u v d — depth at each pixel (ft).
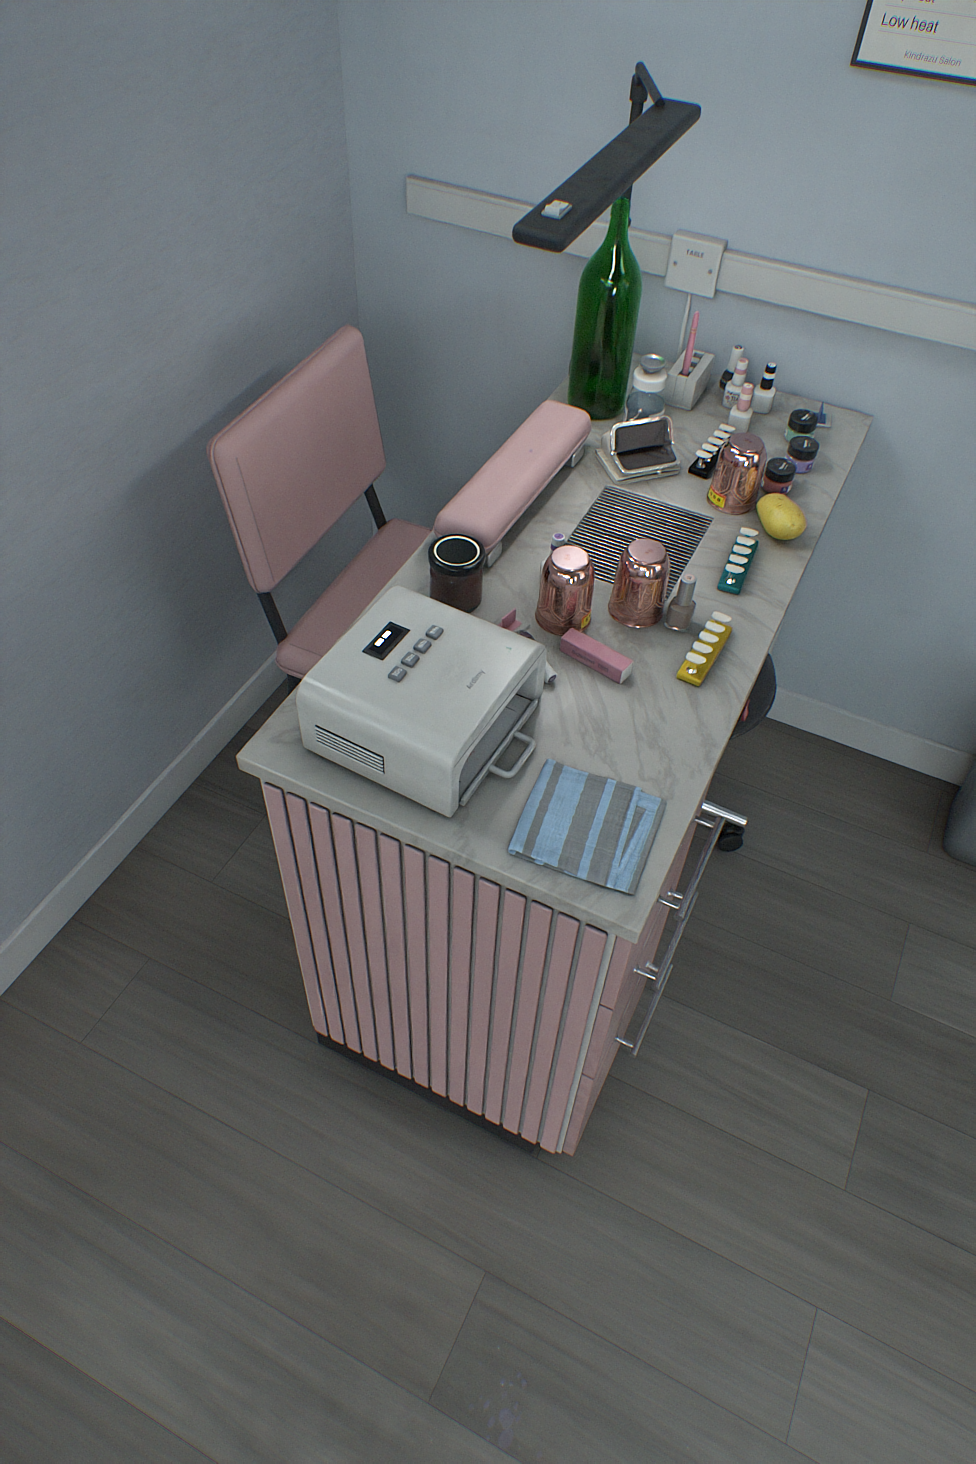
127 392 5.053
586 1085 4.436
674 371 5.447
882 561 6.208
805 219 5.127
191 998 5.842
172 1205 5.111
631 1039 5.759
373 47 5.535
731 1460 4.503
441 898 3.825
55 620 5.166
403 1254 4.993
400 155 5.869
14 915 5.726
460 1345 4.750
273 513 5.162
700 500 4.990
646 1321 4.839
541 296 6.052
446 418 6.982
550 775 3.778
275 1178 5.208
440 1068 5.009
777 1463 4.503
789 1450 4.535
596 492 5.008
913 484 5.794
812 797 6.959
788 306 5.375
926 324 5.130
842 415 5.540
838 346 5.468
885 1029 5.853
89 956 6.000
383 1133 5.371
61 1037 5.669
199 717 6.727
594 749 3.900
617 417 5.464
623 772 3.829
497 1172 5.259
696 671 4.145
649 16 4.854
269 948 6.067
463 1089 5.066
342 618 5.749
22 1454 4.447
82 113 4.259
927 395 5.431
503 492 4.577
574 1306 4.869
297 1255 4.977
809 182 5.010
